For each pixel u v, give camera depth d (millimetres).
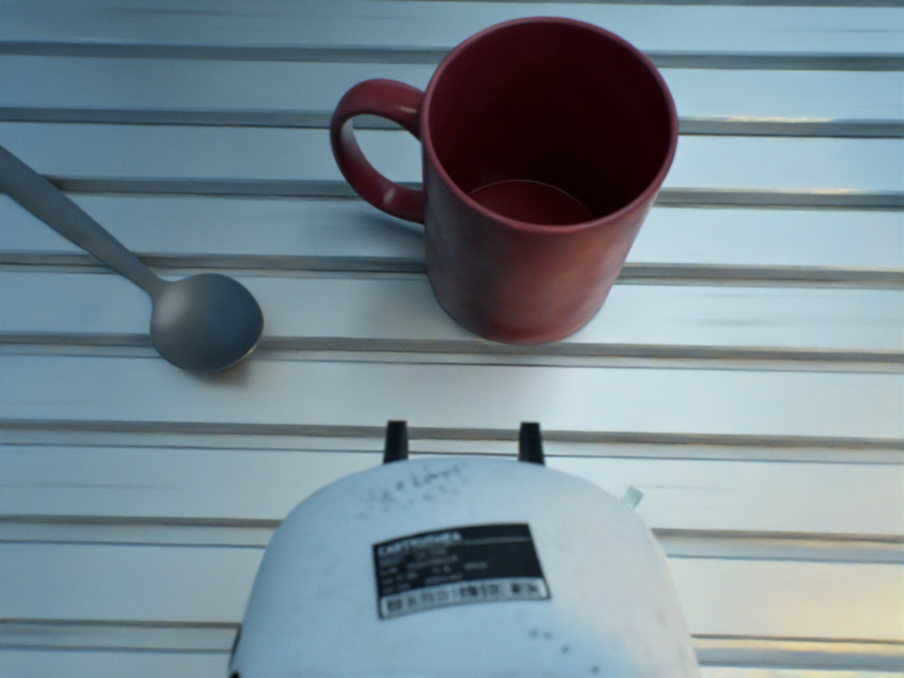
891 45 374
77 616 288
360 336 324
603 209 328
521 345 321
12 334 326
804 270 337
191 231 341
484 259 258
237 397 316
